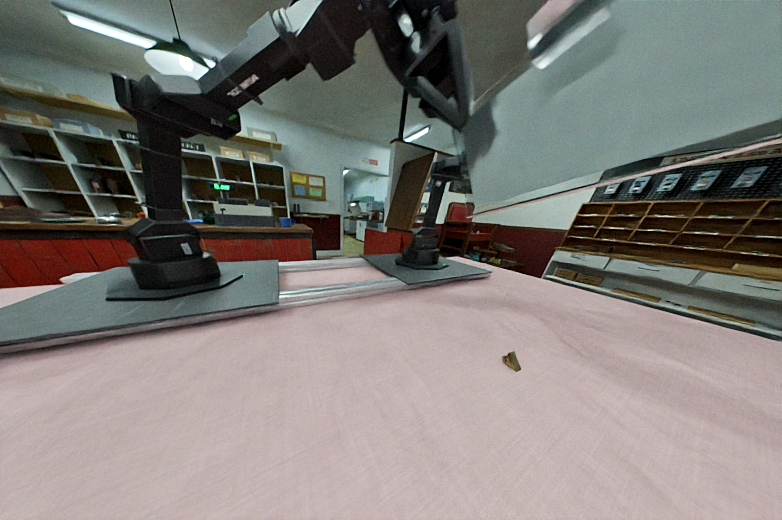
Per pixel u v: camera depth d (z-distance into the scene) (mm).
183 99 234
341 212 3449
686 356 334
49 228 903
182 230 389
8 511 128
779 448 196
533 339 356
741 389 269
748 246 1270
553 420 210
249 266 574
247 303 353
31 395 202
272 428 185
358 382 242
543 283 705
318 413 202
